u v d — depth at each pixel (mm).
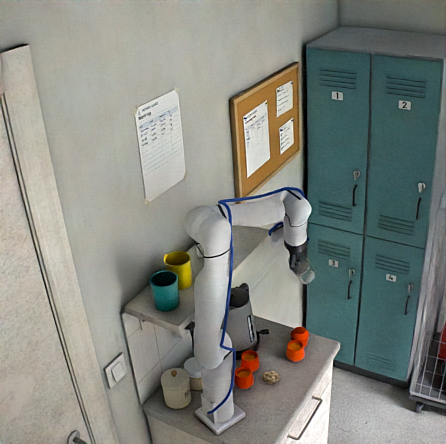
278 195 1638
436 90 2214
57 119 1370
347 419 2892
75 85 1396
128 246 1713
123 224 1672
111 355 1743
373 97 2377
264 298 2663
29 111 1268
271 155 2381
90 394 1665
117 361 1757
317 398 2029
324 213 2773
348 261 2821
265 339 2173
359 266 2798
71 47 1356
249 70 2122
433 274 2455
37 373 1470
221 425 1800
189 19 1740
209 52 1872
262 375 1988
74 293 1515
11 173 1277
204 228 1442
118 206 1637
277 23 2240
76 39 1364
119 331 1755
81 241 1532
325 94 2491
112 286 1684
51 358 1507
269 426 1802
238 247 1969
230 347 1714
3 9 1161
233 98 2039
